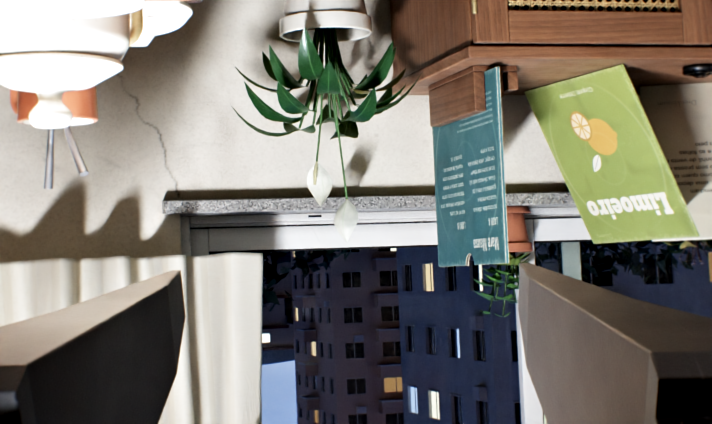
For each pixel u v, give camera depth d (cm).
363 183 252.2
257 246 257.8
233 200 243.0
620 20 219.0
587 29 217.4
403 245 265.0
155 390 22.9
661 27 220.7
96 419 20.2
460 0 218.5
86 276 232.3
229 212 243.5
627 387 18.4
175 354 24.0
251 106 248.1
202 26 246.9
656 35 220.3
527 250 257.2
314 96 251.1
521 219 258.6
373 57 254.4
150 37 108.8
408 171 254.5
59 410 18.7
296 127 243.8
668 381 16.8
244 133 247.4
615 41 218.5
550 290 21.9
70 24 73.6
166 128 244.0
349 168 251.8
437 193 243.9
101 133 241.1
